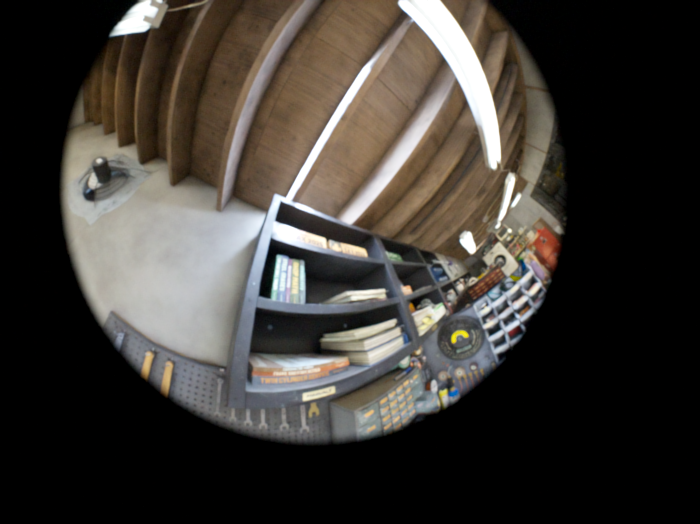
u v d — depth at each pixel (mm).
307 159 737
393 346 226
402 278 930
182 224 477
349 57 456
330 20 341
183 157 588
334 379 121
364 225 1070
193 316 235
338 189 859
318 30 377
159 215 407
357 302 379
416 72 462
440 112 427
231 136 472
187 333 171
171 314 183
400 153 613
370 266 629
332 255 492
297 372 135
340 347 277
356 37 391
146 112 354
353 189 865
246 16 285
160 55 223
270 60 365
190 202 595
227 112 562
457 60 194
